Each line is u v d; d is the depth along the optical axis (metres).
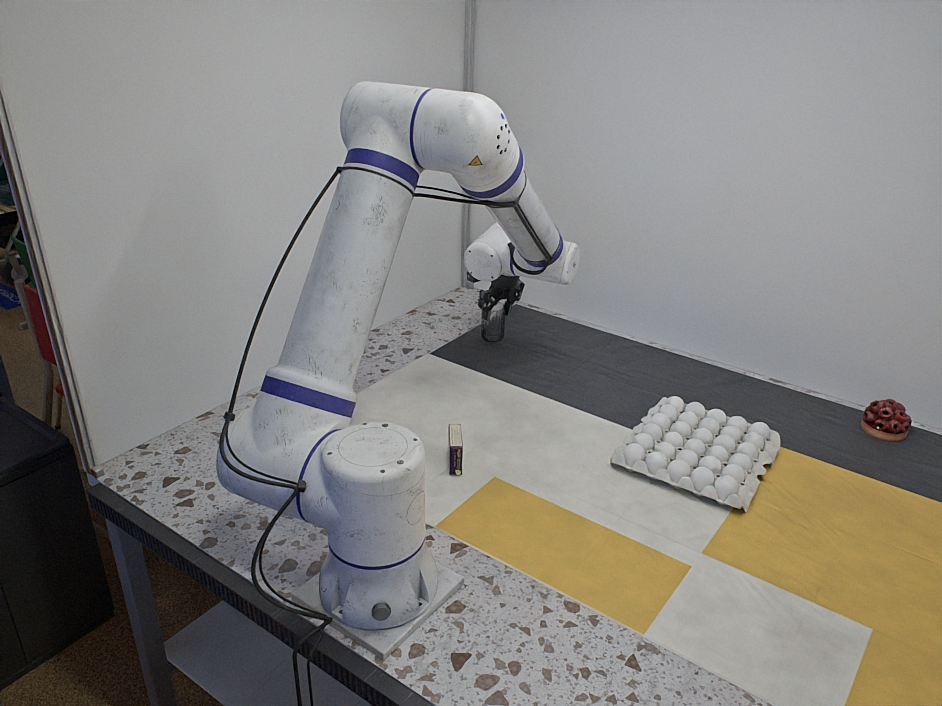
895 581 1.394
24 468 1.932
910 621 1.312
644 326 2.211
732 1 1.769
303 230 1.916
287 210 1.856
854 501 1.592
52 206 1.411
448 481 1.619
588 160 2.125
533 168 2.238
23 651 2.100
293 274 1.932
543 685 1.182
